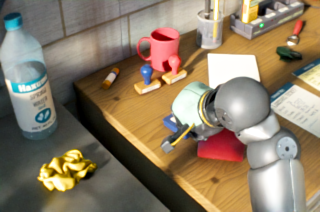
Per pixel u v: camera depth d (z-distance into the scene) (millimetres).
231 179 854
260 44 1280
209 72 1149
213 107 579
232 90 527
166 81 1114
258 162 530
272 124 527
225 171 872
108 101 1065
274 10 1426
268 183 509
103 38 1138
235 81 535
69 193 830
